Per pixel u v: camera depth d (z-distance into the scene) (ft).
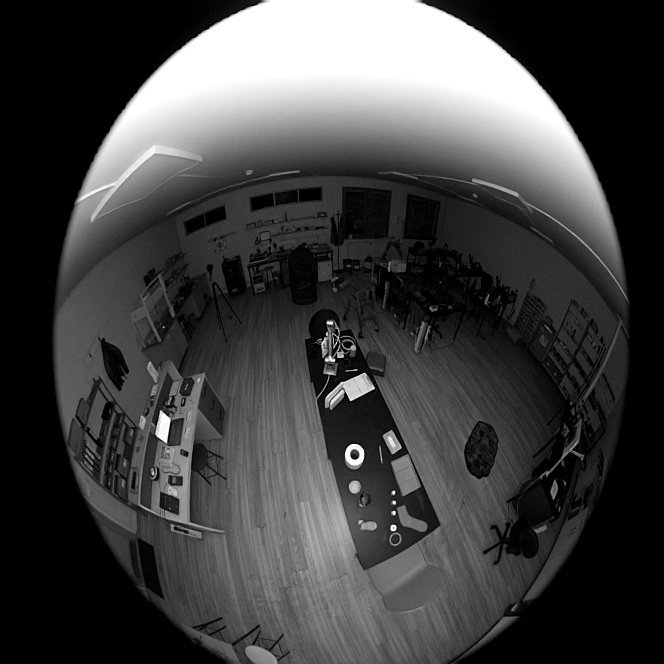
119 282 4.324
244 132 1.829
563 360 6.705
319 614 2.344
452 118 1.173
